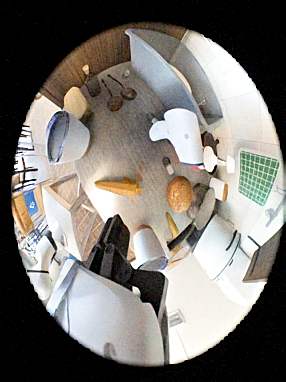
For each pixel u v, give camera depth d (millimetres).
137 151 194
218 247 182
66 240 223
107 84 80
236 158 137
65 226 213
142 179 218
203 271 600
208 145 246
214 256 180
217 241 202
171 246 197
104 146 163
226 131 131
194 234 347
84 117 86
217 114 114
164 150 213
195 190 262
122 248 63
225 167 241
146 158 206
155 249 168
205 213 305
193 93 135
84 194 422
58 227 171
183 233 213
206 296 262
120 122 156
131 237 261
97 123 132
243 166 89
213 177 324
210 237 249
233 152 144
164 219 279
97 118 126
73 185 793
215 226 254
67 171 675
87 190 177
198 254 286
